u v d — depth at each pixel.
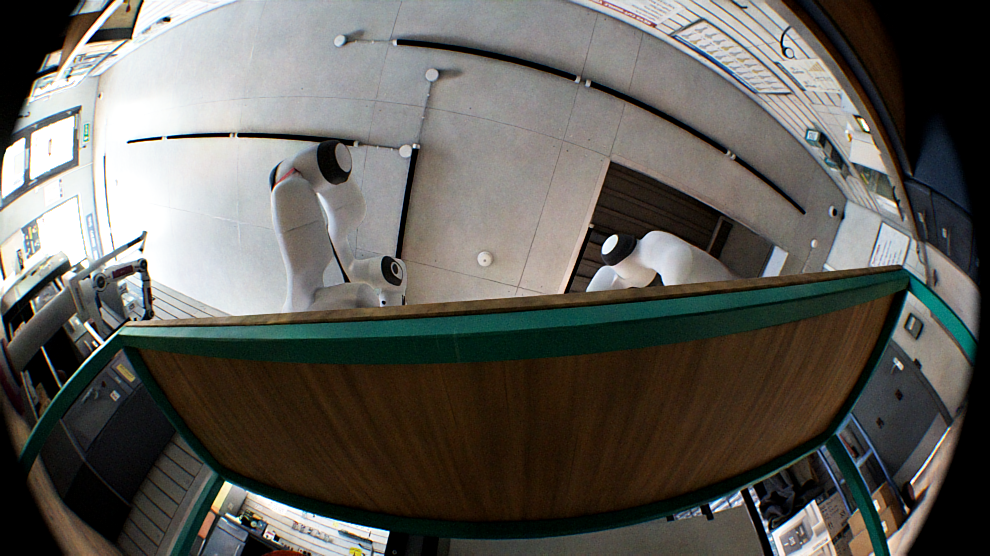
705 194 1.774
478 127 1.714
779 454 0.305
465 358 0.185
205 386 0.274
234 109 1.596
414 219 2.008
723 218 2.963
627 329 0.170
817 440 0.286
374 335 0.185
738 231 3.437
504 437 0.256
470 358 0.184
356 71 1.541
